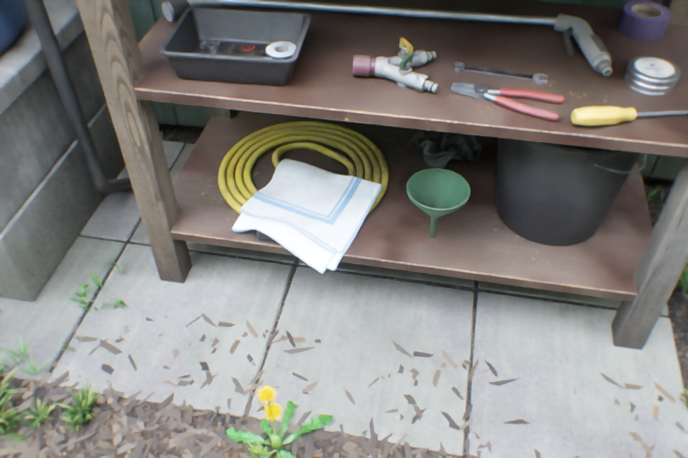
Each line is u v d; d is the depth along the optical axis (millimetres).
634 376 1291
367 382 1285
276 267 1501
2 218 1300
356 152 1527
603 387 1274
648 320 1271
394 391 1270
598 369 1303
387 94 1105
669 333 1365
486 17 1255
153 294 1446
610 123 1027
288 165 1454
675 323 1388
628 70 1113
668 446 1187
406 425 1219
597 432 1207
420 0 1354
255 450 1175
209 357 1328
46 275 1465
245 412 1239
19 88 1275
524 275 1269
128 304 1427
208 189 1453
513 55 1195
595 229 1328
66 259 1522
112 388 1276
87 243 1559
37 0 1212
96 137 1599
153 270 1497
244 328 1379
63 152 1479
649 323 1277
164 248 1394
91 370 1307
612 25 1274
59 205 1480
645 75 1091
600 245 1325
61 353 1340
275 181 1445
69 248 1547
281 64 1078
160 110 1811
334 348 1342
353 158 1508
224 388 1276
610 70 1118
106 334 1370
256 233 1354
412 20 1292
